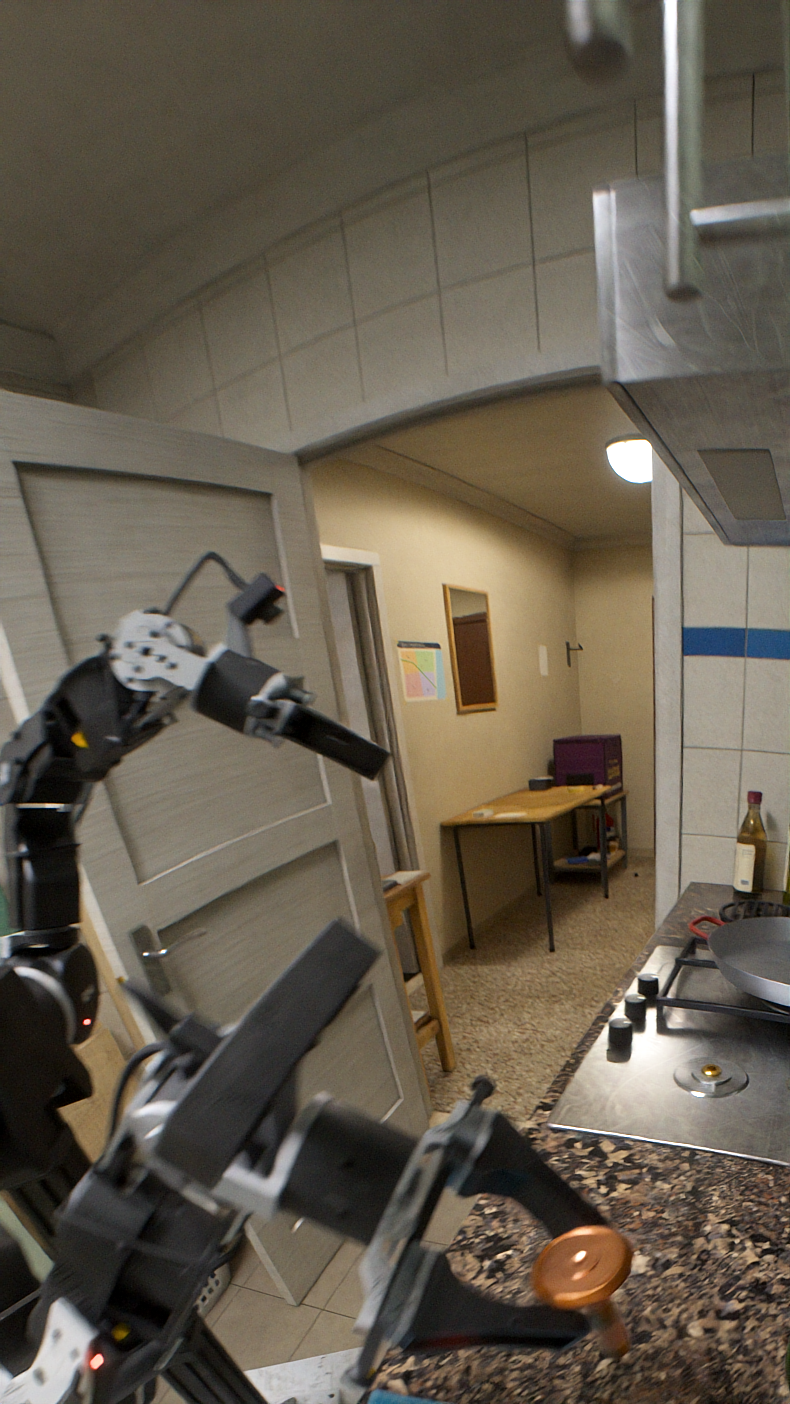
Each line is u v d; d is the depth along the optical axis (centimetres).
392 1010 184.6
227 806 104.9
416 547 184.0
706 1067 75.5
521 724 326.8
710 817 124.4
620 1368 50.5
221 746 96.7
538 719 344.2
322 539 142.1
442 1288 27.1
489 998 295.5
